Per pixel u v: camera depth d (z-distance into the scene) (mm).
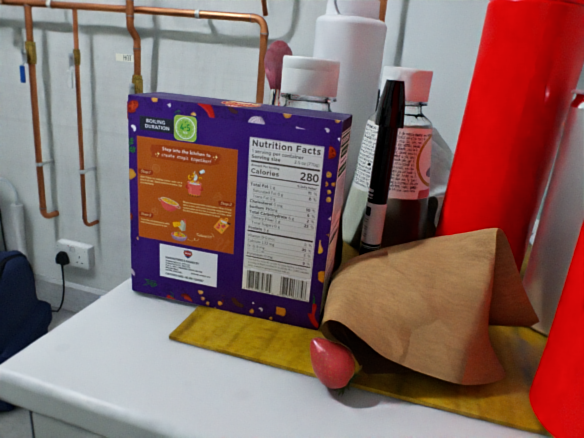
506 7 298
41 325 1435
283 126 254
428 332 237
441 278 244
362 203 405
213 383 236
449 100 709
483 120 321
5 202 1779
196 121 265
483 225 334
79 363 240
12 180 1738
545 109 303
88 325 273
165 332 275
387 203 394
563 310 215
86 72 1519
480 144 325
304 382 244
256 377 244
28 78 1589
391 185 391
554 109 304
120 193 1617
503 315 277
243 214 275
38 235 1779
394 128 346
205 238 286
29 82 1506
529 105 302
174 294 304
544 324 298
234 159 266
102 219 1670
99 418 215
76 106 1485
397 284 247
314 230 267
